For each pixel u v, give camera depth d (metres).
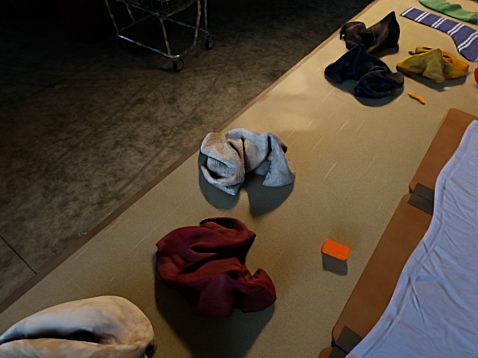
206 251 0.362
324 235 0.392
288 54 2.231
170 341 0.311
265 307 0.325
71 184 1.440
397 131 0.520
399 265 0.361
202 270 0.333
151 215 0.402
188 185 0.435
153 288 0.343
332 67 0.601
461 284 0.348
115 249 0.371
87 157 1.549
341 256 0.363
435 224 0.396
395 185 0.447
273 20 2.564
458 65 0.644
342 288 0.350
